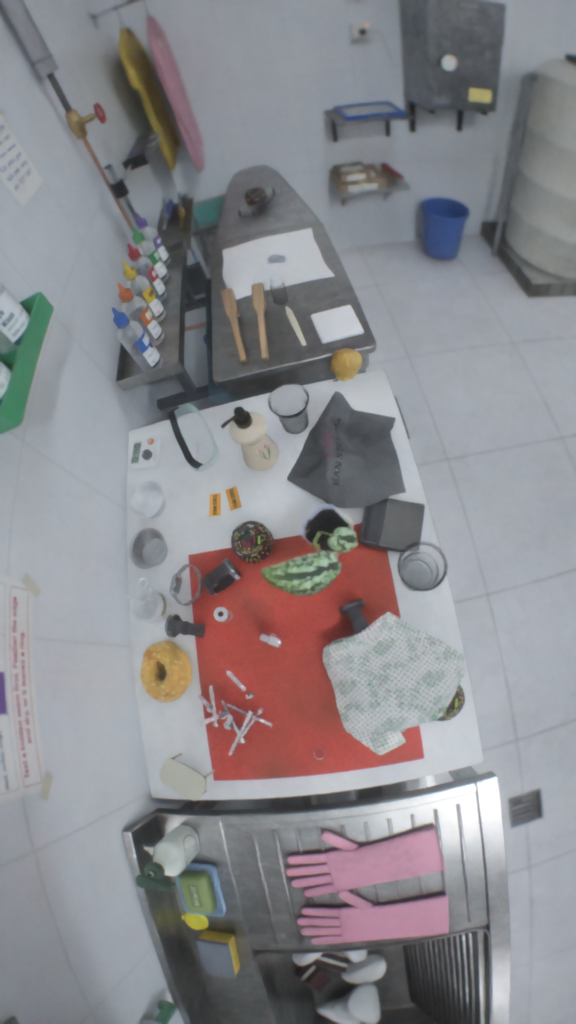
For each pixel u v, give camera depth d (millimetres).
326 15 859
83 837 408
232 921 482
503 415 1701
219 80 1143
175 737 646
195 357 1603
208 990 413
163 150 1151
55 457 605
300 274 937
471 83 1011
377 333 1971
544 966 778
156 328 829
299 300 901
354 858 502
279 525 754
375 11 831
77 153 677
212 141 1465
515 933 901
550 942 834
